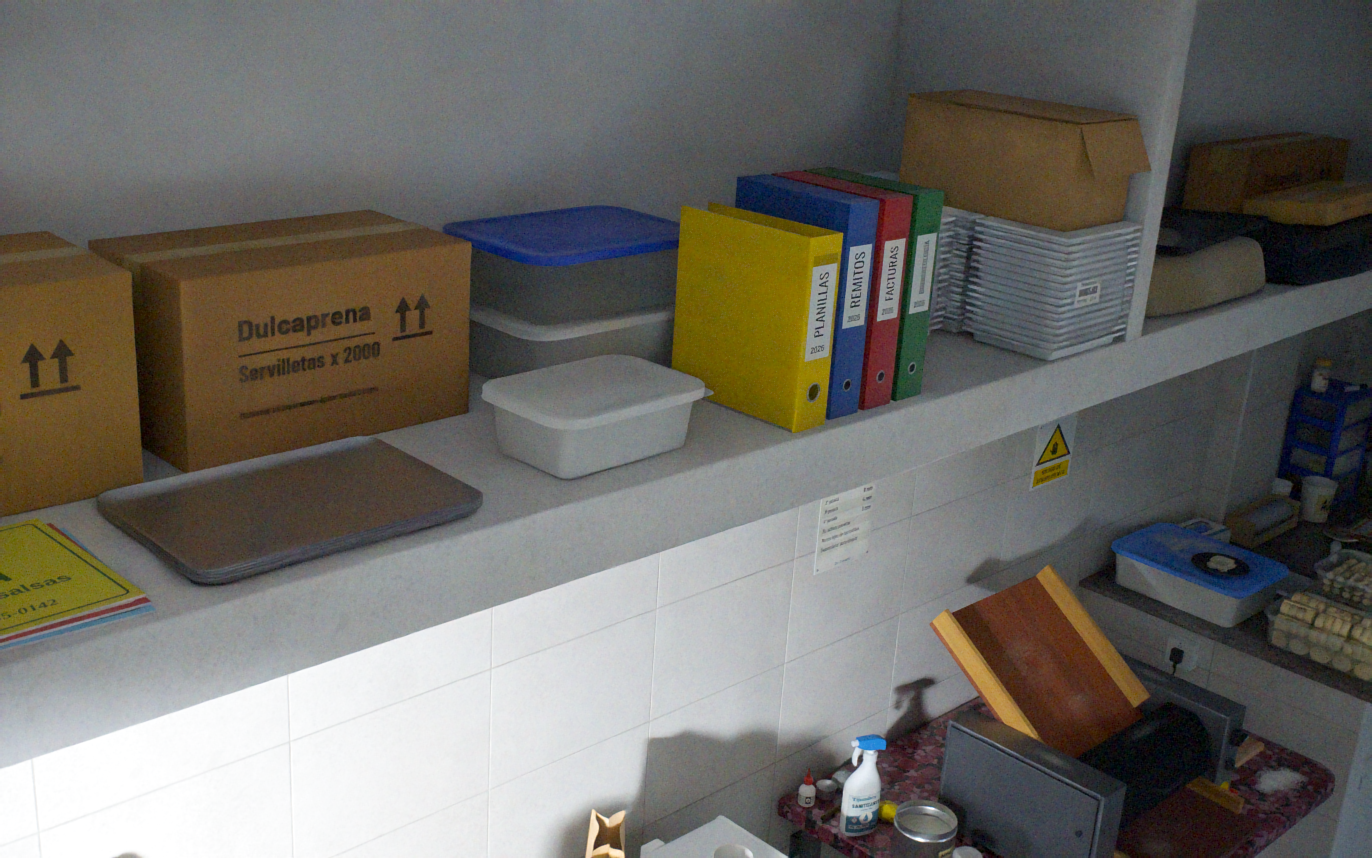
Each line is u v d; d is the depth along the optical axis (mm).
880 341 2536
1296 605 4335
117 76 2177
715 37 2969
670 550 3325
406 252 2248
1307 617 4301
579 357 2536
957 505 4090
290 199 2425
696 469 2256
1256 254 3503
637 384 2285
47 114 2124
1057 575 4085
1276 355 5009
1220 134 4231
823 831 3779
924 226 2532
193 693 1754
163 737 2557
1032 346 2910
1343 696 4169
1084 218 2905
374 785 2918
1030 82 3133
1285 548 5042
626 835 3503
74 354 1935
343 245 2253
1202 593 4456
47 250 2031
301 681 2726
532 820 3262
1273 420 5142
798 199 2460
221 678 1775
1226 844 3693
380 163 2522
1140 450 4743
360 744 2864
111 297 1947
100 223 2221
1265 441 5145
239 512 1960
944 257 2963
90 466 1994
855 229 2407
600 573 3190
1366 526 5274
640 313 2593
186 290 2015
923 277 2571
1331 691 4192
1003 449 4173
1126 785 3485
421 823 3034
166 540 1865
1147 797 3652
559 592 3121
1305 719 4264
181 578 1800
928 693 4265
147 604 1720
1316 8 4418
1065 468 4438
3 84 2072
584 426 2124
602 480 2183
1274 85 4372
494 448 2280
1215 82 4128
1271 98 4382
